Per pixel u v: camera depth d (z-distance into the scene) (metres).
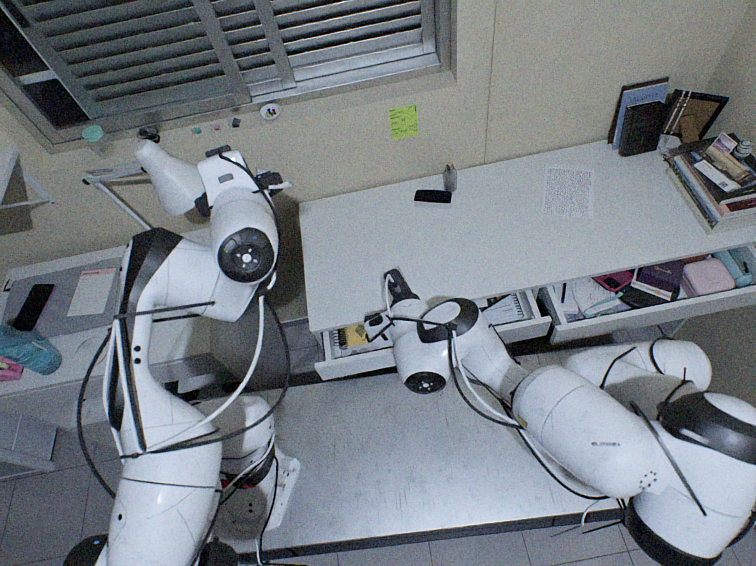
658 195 1.323
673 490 0.541
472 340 0.796
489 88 1.238
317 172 1.385
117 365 0.566
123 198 1.348
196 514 0.553
